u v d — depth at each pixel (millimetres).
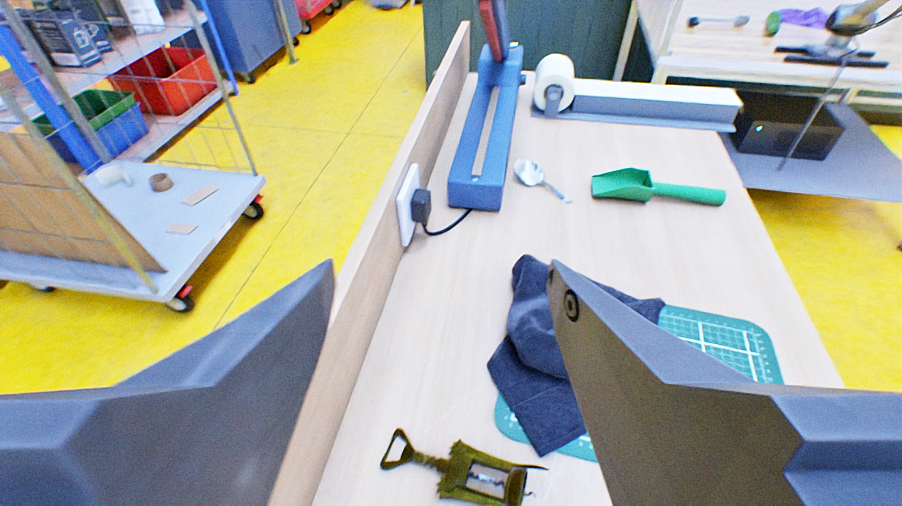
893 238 1939
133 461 56
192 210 1793
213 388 71
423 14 2638
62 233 1437
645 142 838
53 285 1544
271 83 3152
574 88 906
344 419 451
